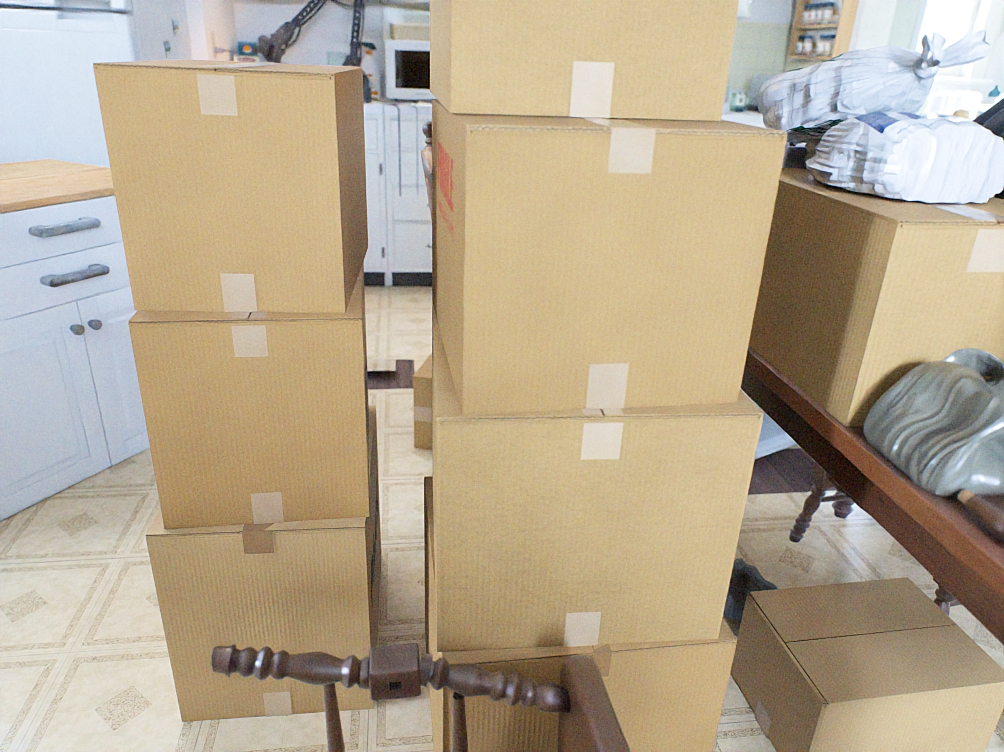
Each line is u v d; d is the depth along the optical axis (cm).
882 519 94.4
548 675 100.6
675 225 80.4
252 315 108.0
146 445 222.3
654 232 80.3
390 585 170.4
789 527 197.8
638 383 87.9
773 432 236.0
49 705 136.3
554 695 87.8
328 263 107.6
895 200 92.8
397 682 87.0
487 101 83.6
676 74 85.2
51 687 140.1
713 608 101.0
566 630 99.7
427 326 331.4
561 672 92.7
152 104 96.9
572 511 91.7
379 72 378.0
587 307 82.7
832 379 93.8
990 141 88.1
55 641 150.8
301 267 107.5
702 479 91.8
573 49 82.5
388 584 170.7
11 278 176.3
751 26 405.8
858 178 92.1
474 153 73.6
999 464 75.1
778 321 106.9
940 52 89.9
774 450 232.9
